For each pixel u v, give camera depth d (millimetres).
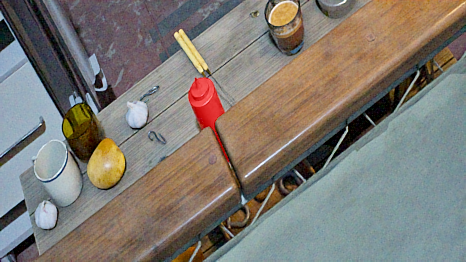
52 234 1859
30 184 1945
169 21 3171
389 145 1501
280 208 1462
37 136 2593
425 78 1736
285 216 1476
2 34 2494
